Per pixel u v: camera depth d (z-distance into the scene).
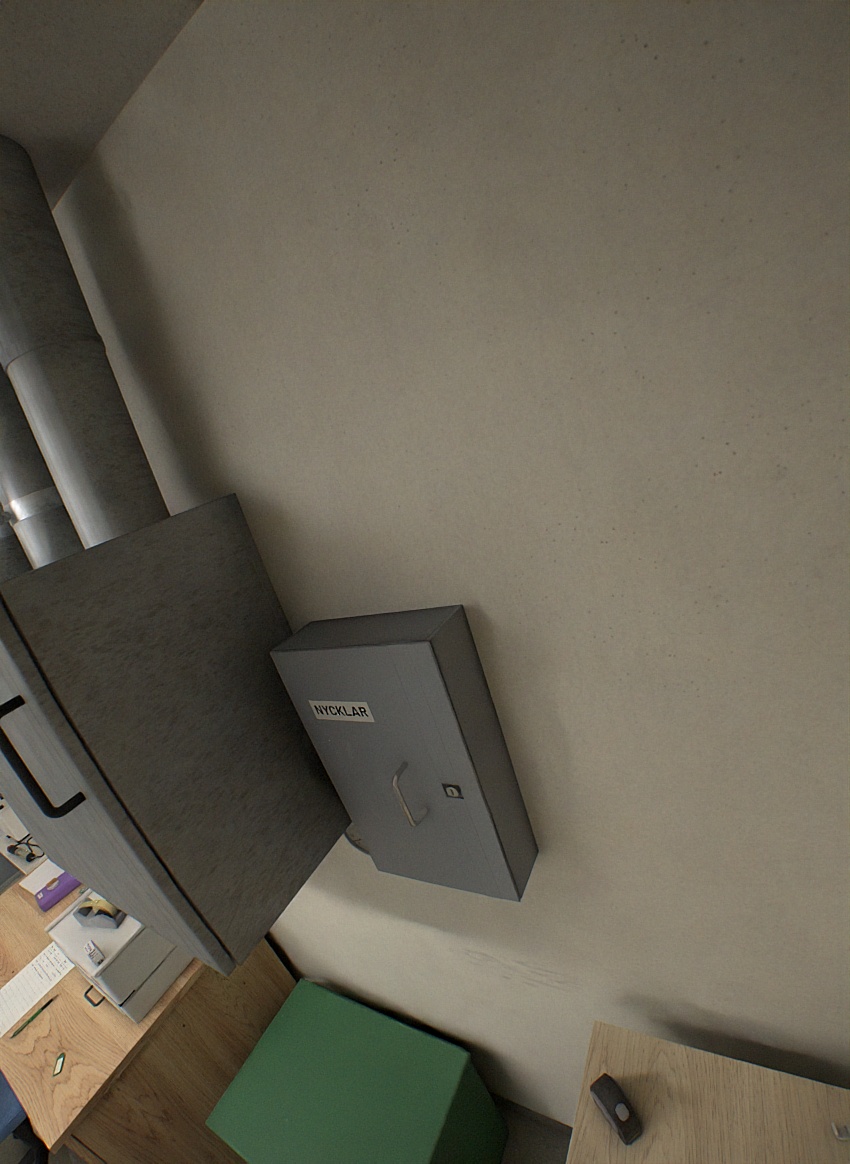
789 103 0.277
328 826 0.743
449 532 0.551
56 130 0.500
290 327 0.534
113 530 0.582
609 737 0.562
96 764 0.482
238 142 0.465
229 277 0.542
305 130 0.430
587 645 0.528
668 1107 0.581
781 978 0.588
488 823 0.584
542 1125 1.172
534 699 0.590
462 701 0.554
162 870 0.515
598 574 0.491
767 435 0.370
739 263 0.331
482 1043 1.109
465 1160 0.985
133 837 0.495
